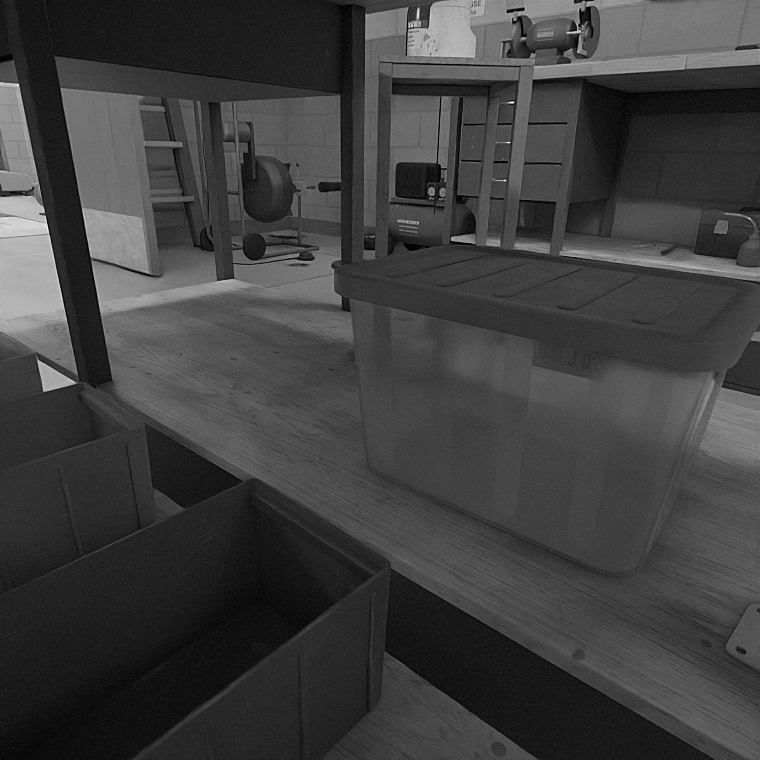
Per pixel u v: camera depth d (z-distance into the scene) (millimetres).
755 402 1434
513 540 574
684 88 2329
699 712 400
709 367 404
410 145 3448
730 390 1505
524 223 3116
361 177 1270
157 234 3546
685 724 393
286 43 1061
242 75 1008
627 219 2767
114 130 2481
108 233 2790
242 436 768
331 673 338
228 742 282
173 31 895
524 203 3083
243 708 283
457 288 551
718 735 384
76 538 505
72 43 793
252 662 425
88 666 375
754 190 2406
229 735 281
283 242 3665
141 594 392
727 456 747
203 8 923
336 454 728
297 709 321
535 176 2319
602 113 2390
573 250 2370
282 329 1231
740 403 1426
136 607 392
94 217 2839
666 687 418
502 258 718
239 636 448
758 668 432
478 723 388
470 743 375
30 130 781
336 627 326
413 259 696
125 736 370
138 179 2468
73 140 2753
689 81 2118
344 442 759
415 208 3142
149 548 387
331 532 390
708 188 2512
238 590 462
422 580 530
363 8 1146
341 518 602
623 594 506
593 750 582
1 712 338
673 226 2645
